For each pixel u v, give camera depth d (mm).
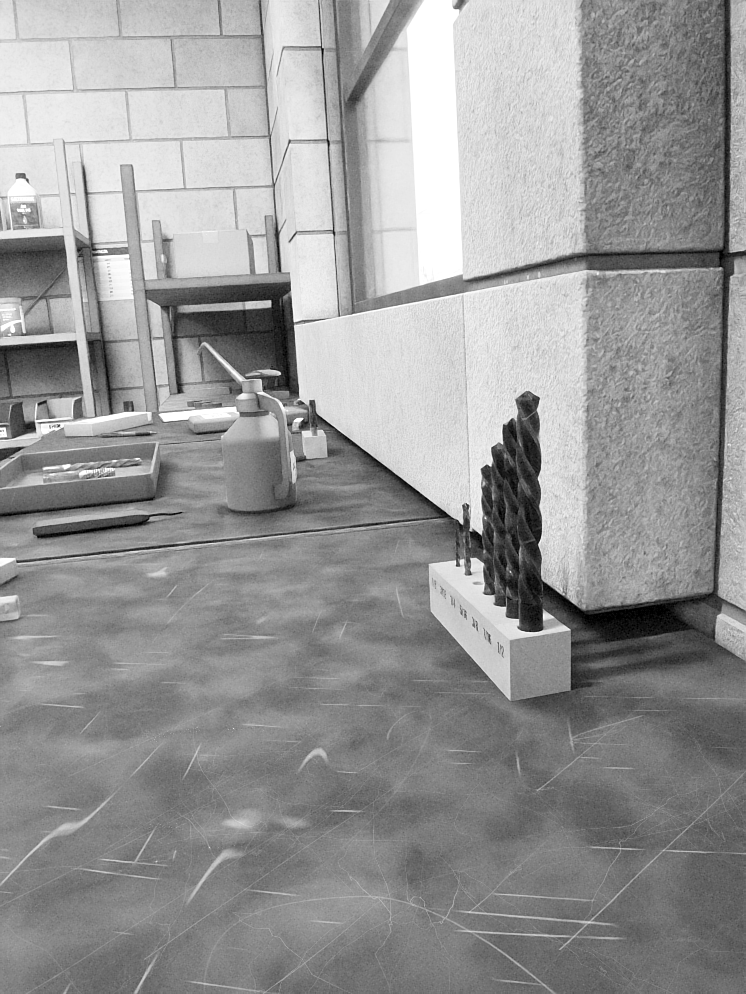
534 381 478
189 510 871
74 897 262
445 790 314
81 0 2908
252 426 826
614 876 257
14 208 2789
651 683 395
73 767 347
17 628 528
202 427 1572
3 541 778
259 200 3193
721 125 399
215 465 1174
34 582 633
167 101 3046
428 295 1131
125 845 289
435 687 407
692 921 234
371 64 1432
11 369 3133
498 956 227
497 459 411
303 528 759
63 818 308
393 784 321
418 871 267
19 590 613
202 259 2334
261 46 3074
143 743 366
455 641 465
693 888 249
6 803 320
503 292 514
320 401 1576
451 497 688
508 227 493
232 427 839
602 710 371
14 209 2790
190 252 2326
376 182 1744
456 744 349
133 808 313
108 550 720
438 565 506
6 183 2989
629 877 256
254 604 551
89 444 1529
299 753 350
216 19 3019
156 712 396
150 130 3057
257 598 563
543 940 232
